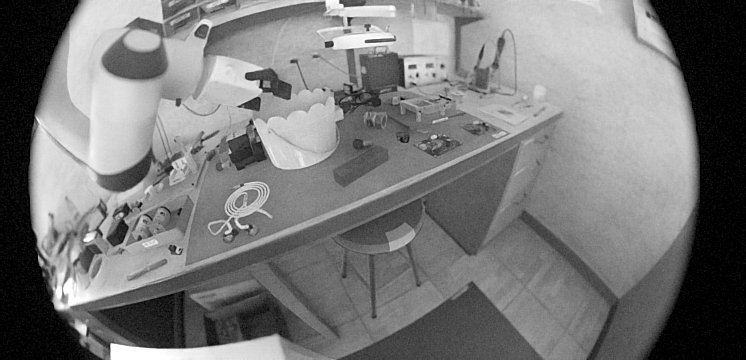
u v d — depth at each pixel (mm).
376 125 538
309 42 798
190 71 188
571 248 804
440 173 388
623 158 424
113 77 66
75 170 322
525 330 629
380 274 1046
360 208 336
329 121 426
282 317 831
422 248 1145
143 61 89
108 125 82
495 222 848
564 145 756
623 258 427
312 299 952
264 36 694
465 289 898
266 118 472
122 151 109
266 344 160
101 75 55
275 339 166
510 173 657
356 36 406
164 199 388
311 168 433
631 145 364
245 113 834
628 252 397
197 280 254
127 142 111
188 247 277
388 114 635
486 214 835
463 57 1164
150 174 447
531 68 774
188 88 200
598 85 454
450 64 1192
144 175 157
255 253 285
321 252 1190
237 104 329
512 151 620
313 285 1018
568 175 774
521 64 819
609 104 431
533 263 906
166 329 550
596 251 623
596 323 433
